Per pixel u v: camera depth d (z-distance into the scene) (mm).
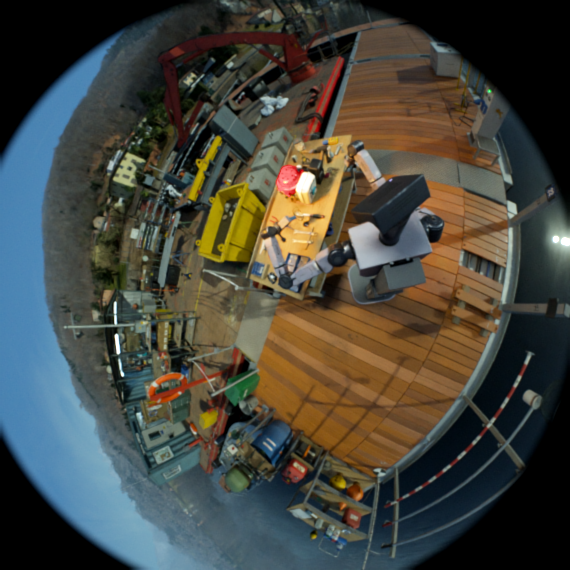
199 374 3636
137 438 2973
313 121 1895
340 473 1197
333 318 1652
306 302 1875
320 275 1530
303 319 1891
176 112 2406
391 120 1031
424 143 846
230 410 2859
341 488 951
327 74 1482
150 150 23866
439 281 981
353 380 1449
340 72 1439
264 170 1973
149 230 5026
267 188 2154
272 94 2521
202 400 3581
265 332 2253
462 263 871
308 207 1071
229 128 2023
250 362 2306
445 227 907
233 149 2600
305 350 1839
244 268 2641
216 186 3733
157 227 5027
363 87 1101
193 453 3721
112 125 42956
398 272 381
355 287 1303
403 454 870
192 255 4205
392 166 1183
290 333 1999
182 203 3904
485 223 580
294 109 2125
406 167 1077
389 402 1157
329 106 1999
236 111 3912
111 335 3776
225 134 2106
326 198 979
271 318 2197
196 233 4184
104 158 47046
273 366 2131
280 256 787
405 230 391
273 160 1999
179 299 4704
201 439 3736
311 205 1055
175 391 1804
